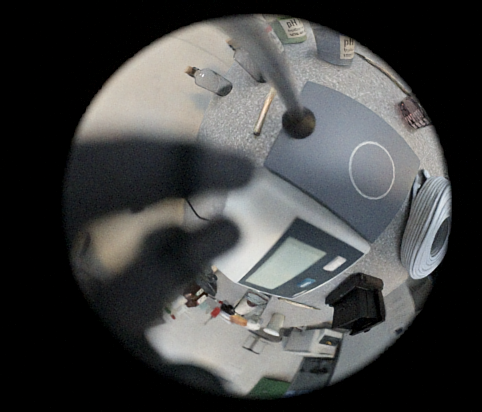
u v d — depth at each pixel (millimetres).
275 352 542
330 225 88
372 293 90
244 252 131
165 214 326
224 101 155
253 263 131
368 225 94
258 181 97
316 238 95
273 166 136
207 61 91
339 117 78
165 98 111
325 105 79
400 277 66
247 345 589
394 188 64
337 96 66
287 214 91
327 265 108
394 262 80
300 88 94
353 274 130
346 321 72
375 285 92
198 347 398
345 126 78
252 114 143
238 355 448
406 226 62
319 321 197
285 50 59
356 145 80
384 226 80
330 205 115
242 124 156
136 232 235
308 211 87
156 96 92
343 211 108
